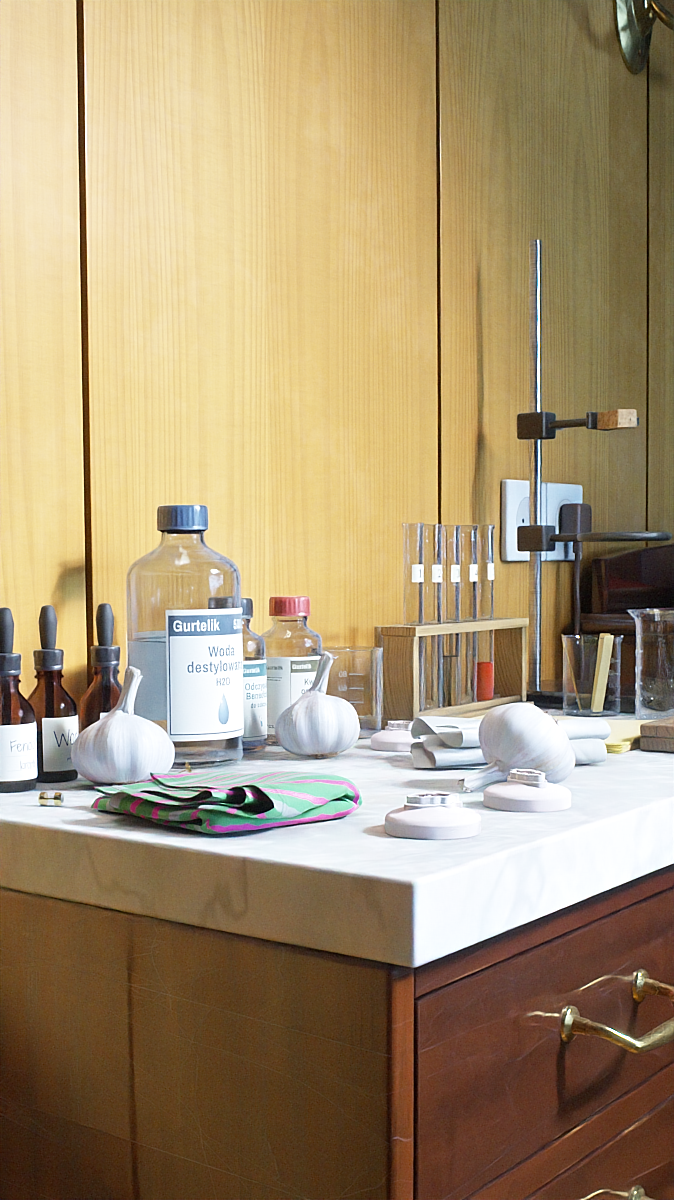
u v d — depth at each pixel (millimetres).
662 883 879
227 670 1004
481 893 686
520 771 843
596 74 1650
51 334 1029
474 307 1465
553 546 1444
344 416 1302
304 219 1246
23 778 903
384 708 1217
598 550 1698
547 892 737
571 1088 797
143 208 1095
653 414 1799
